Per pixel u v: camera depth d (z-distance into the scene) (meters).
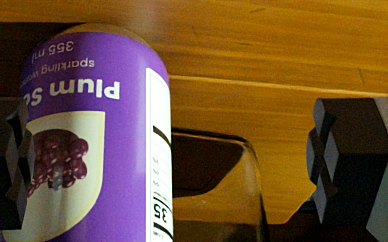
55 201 0.215
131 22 0.264
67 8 0.255
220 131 0.351
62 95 0.237
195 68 0.296
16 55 0.281
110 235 0.211
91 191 0.217
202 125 0.344
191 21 0.265
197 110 0.330
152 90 0.253
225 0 0.255
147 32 0.270
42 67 0.248
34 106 0.240
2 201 0.103
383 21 0.271
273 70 0.300
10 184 0.100
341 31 0.276
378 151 0.101
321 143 0.115
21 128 0.107
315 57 0.292
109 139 0.229
